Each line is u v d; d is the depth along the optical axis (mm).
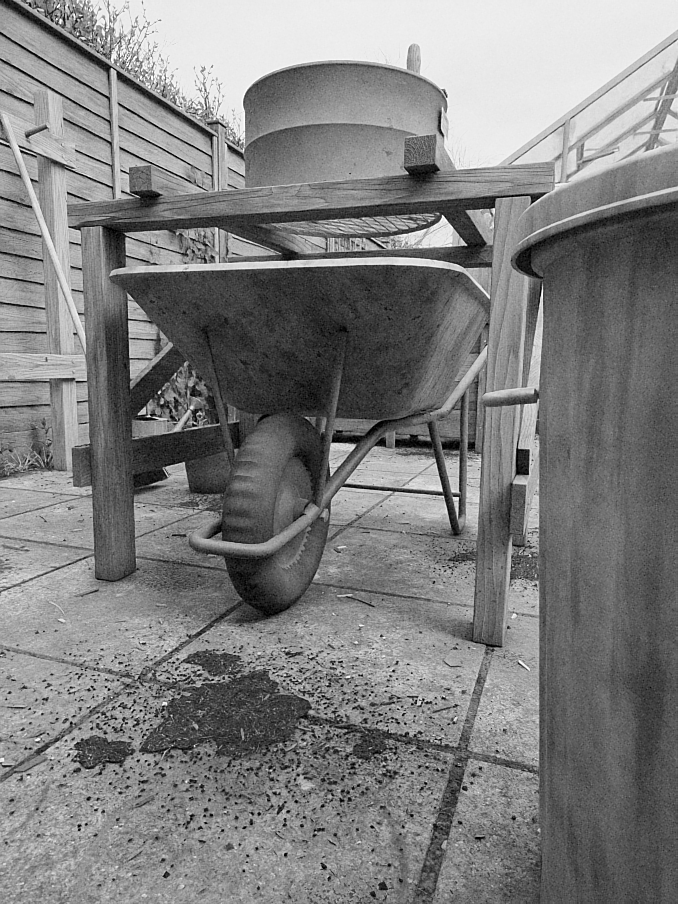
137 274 999
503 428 949
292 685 867
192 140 3528
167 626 1054
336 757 712
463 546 1549
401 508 1942
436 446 1521
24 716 784
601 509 367
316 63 1098
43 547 1479
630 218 316
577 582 391
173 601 1163
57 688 851
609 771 380
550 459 423
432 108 1183
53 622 1063
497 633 995
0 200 2393
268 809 626
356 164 1120
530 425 1014
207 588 1232
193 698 827
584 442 373
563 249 378
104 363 1192
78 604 1141
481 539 984
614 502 356
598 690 385
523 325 941
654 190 289
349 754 718
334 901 524
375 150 1123
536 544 1575
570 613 404
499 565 979
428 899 530
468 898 529
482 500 975
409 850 579
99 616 1090
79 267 2782
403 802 642
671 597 330
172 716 784
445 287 942
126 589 1219
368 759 710
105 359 1190
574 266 375
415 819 619
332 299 946
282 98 1136
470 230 1344
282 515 1083
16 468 2380
